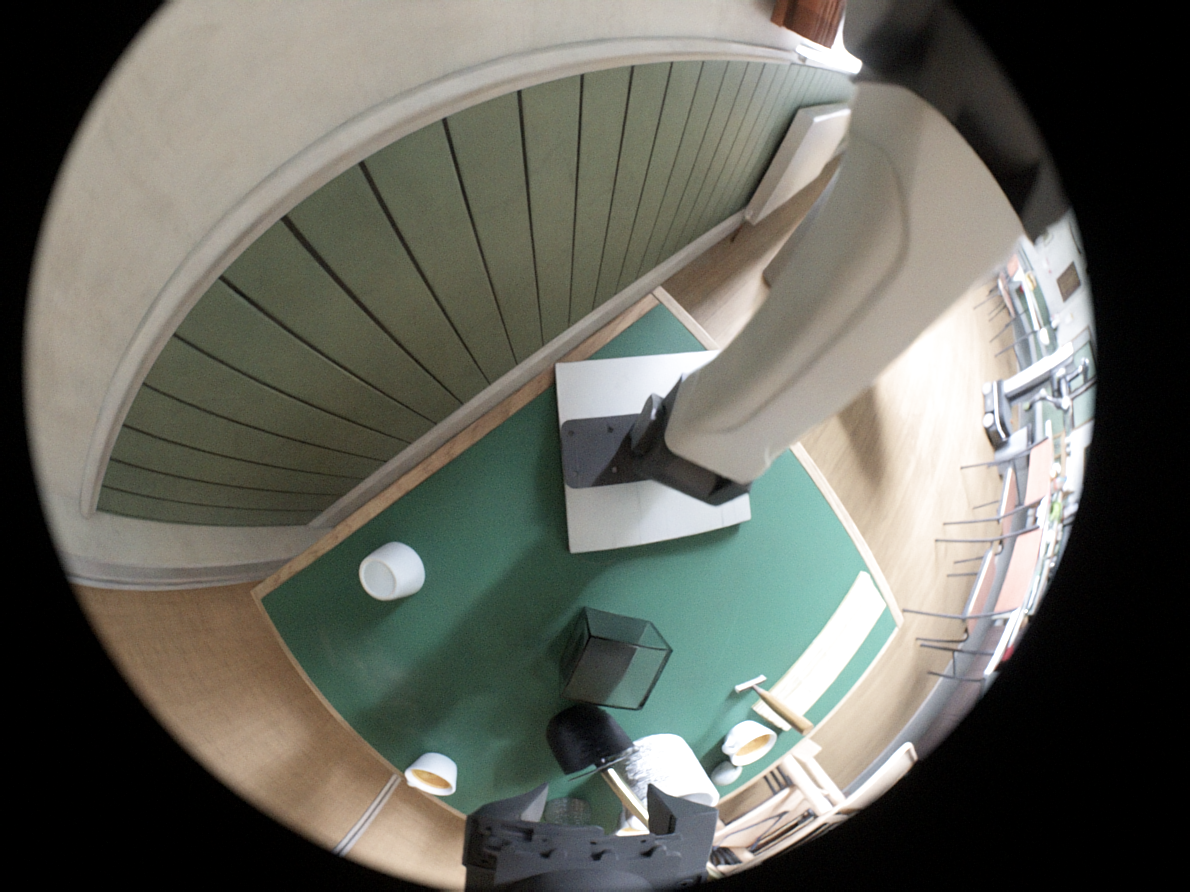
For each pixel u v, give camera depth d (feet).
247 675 0.737
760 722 0.646
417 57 0.651
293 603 0.854
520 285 2.132
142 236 0.338
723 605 0.912
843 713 1.571
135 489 0.596
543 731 0.719
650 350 1.268
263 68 0.351
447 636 0.879
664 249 3.349
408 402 2.303
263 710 0.587
